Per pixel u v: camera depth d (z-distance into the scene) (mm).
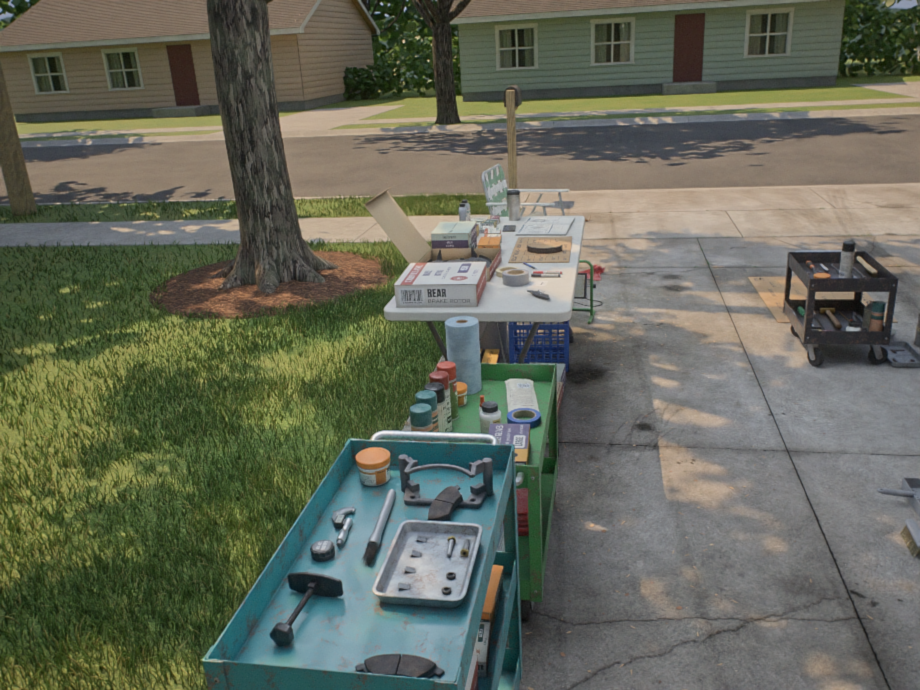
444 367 2632
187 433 3825
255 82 5854
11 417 4162
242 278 6272
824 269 4496
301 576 1507
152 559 2894
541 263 3751
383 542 1667
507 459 1908
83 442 3831
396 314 3186
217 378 4531
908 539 2775
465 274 3275
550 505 2750
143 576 2802
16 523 3170
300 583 1514
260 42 5822
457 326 2801
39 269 7292
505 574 2026
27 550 2957
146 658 2443
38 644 2492
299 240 6377
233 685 1277
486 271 3494
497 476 1898
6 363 4911
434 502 1755
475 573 1552
